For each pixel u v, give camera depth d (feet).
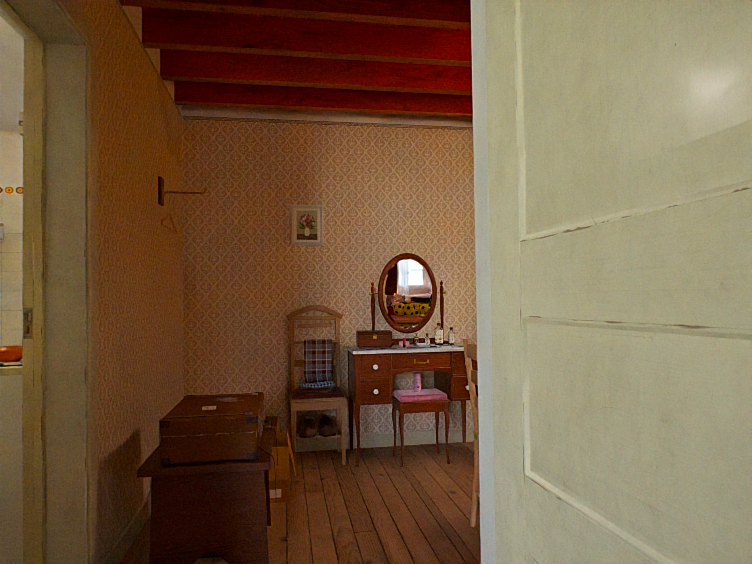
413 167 13.831
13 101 12.010
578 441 2.173
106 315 7.302
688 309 1.596
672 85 1.655
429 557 7.643
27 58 6.427
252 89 12.301
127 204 8.336
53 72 6.523
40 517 6.284
